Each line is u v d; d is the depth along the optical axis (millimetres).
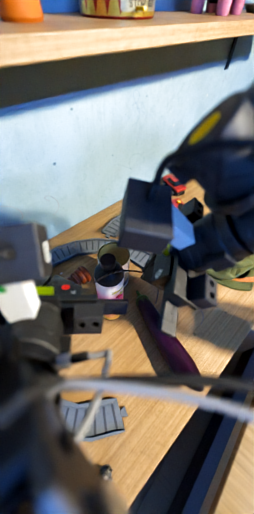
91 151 538
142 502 595
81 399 379
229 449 351
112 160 608
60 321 206
